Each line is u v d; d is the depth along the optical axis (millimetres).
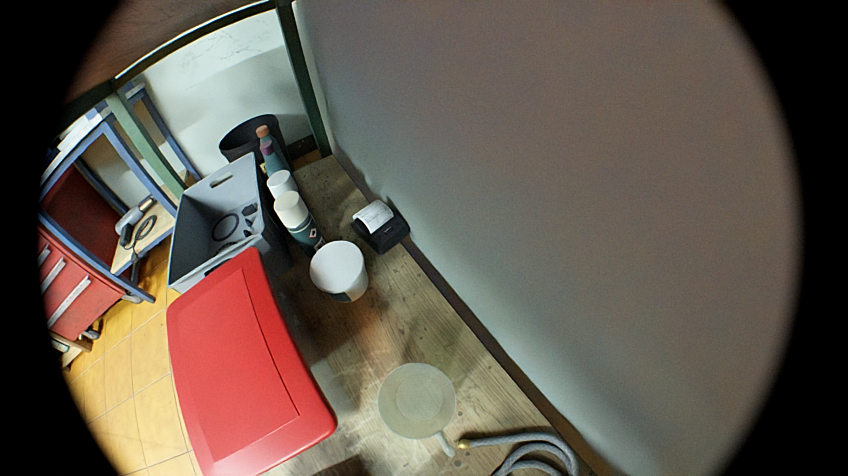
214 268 589
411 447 358
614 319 202
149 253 908
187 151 857
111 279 547
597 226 182
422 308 531
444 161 347
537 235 258
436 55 238
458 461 338
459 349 473
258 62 829
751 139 50
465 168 313
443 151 336
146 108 563
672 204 114
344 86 536
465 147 290
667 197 116
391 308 532
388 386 431
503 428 371
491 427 374
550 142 186
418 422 388
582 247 208
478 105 233
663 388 157
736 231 75
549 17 120
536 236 260
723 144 68
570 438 402
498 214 302
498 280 383
